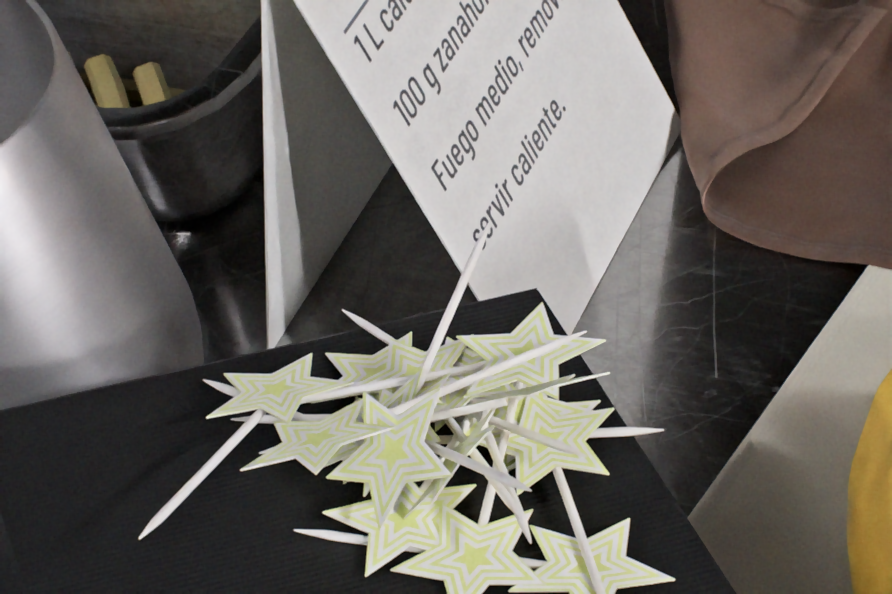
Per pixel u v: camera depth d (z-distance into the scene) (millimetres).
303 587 598
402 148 737
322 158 807
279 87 746
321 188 816
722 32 889
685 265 812
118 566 605
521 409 640
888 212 805
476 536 605
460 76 763
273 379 646
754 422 755
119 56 939
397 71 739
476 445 594
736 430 754
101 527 617
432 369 646
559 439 629
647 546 606
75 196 703
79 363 716
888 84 856
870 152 832
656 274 812
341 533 609
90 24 938
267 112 744
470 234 760
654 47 900
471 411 612
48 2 941
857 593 608
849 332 768
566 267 799
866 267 794
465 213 759
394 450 606
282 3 725
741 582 704
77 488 629
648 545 607
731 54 881
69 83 705
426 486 619
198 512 620
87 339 716
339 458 626
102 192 715
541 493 623
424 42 750
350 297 835
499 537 604
